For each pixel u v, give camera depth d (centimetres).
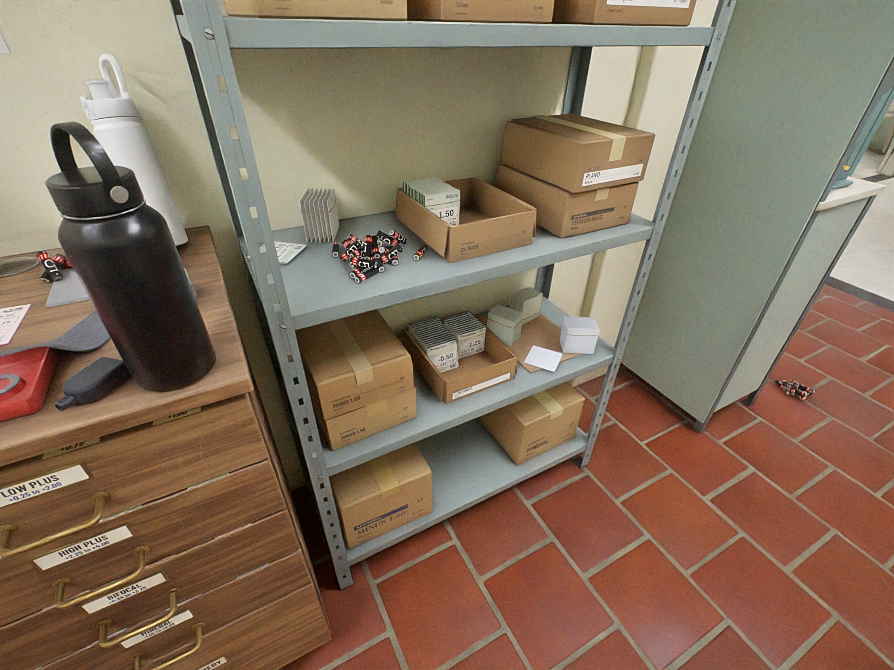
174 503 59.6
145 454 53.6
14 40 65.5
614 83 121.6
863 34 99.6
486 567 126.4
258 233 60.5
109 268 41.3
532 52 105.4
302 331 98.1
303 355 91.5
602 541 133.5
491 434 150.6
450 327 120.3
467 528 136.0
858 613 118.5
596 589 122.2
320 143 93.4
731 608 118.9
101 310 44.3
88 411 48.1
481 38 61.4
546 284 149.2
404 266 84.6
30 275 72.2
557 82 112.9
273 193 94.1
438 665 107.1
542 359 121.4
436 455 143.4
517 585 122.6
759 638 113.2
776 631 114.6
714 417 176.4
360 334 97.6
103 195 39.1
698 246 147.8
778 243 126.3
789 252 124.5
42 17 65.7
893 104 529.5
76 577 58.2
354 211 104.9
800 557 130.9
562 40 67.4
